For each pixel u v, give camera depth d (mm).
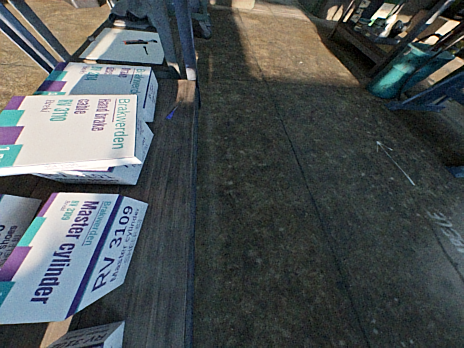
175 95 629
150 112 523
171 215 379
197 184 597
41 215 238
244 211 561
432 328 441
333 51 1505
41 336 255
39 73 843
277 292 445
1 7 449
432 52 866
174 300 296
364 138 856
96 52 735
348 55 1493
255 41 1421
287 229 544
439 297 484
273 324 408
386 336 420
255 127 805
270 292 443
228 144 723
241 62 1172
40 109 319
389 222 602
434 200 682
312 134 825
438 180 749
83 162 275
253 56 1250
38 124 299
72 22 1214
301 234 540
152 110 545
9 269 201
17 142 273
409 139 896
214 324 395
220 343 379
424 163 802
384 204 643
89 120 318
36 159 260
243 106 888
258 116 855
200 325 391
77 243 224
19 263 206
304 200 611
